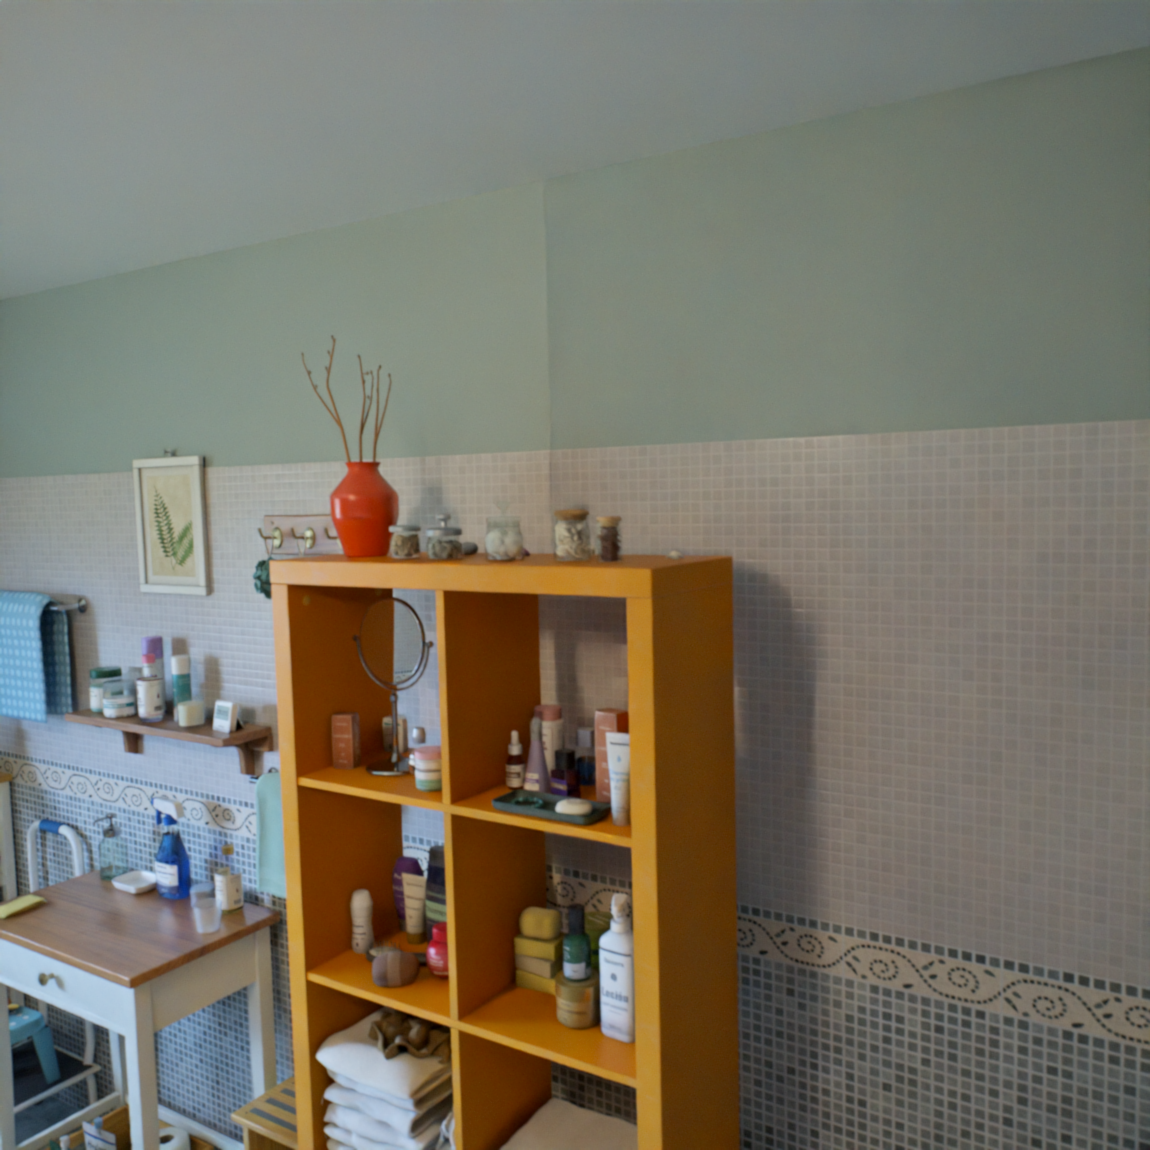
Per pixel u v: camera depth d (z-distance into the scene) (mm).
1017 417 1540
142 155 1759
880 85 1531
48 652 2887
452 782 1729
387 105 1562
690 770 1600
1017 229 1520
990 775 1594
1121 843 1503
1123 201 1444
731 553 1797
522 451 2027
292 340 2344
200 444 2544
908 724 1655
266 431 2414
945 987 1657
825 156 1662
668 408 1849
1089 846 1526
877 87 1538
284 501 2388
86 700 2879
